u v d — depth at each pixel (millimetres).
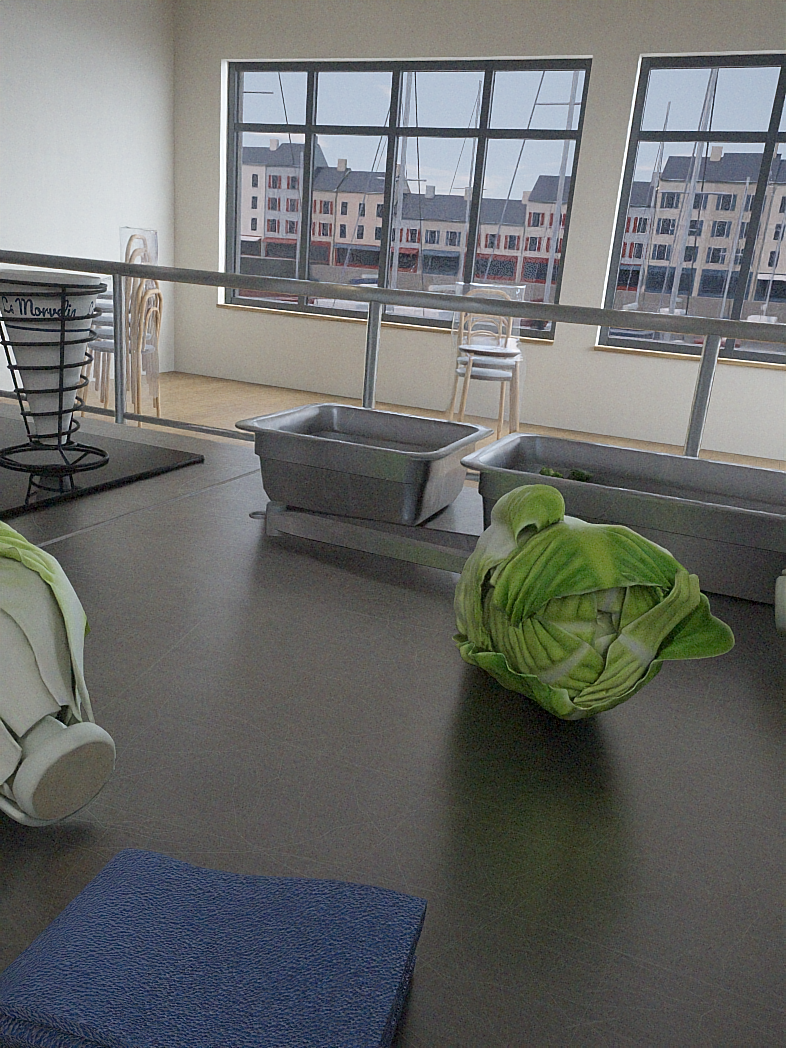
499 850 307
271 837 304
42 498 650
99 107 6357
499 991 248
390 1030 225
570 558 341
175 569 545
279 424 723
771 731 406
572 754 372
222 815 314
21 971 215
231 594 513
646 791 350
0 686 295
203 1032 204
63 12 5925
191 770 339
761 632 521
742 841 324
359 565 578
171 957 227
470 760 361
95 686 396
